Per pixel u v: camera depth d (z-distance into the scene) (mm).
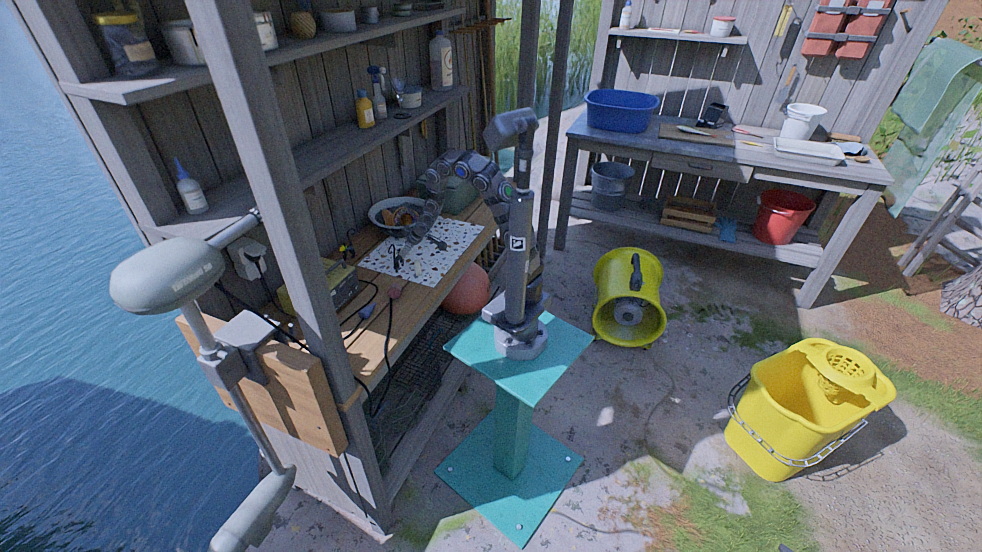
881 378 1651
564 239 3011
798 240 2667
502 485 1733
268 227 798
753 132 2560
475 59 2333
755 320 2521
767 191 2641
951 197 2652
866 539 1598
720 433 1939
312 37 1168
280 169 730
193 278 804
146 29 907
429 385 1906
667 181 3037
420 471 1790
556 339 1355
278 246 819
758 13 2342
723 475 1786
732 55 2490
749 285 2779
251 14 615
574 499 1705
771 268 2926
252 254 1190
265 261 1355
